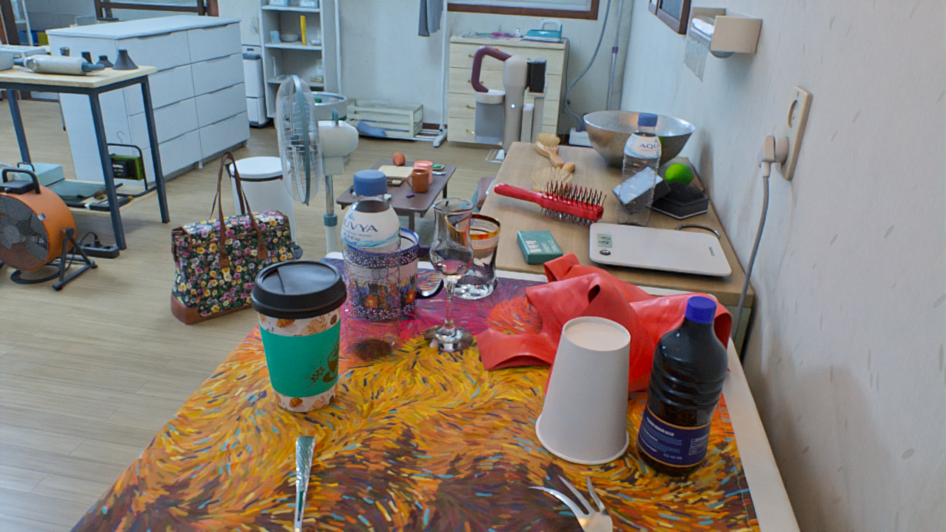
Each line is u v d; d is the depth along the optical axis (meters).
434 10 4.694
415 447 0.613
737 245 1.166
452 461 0.598
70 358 2.259
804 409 0.777
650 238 1.134
